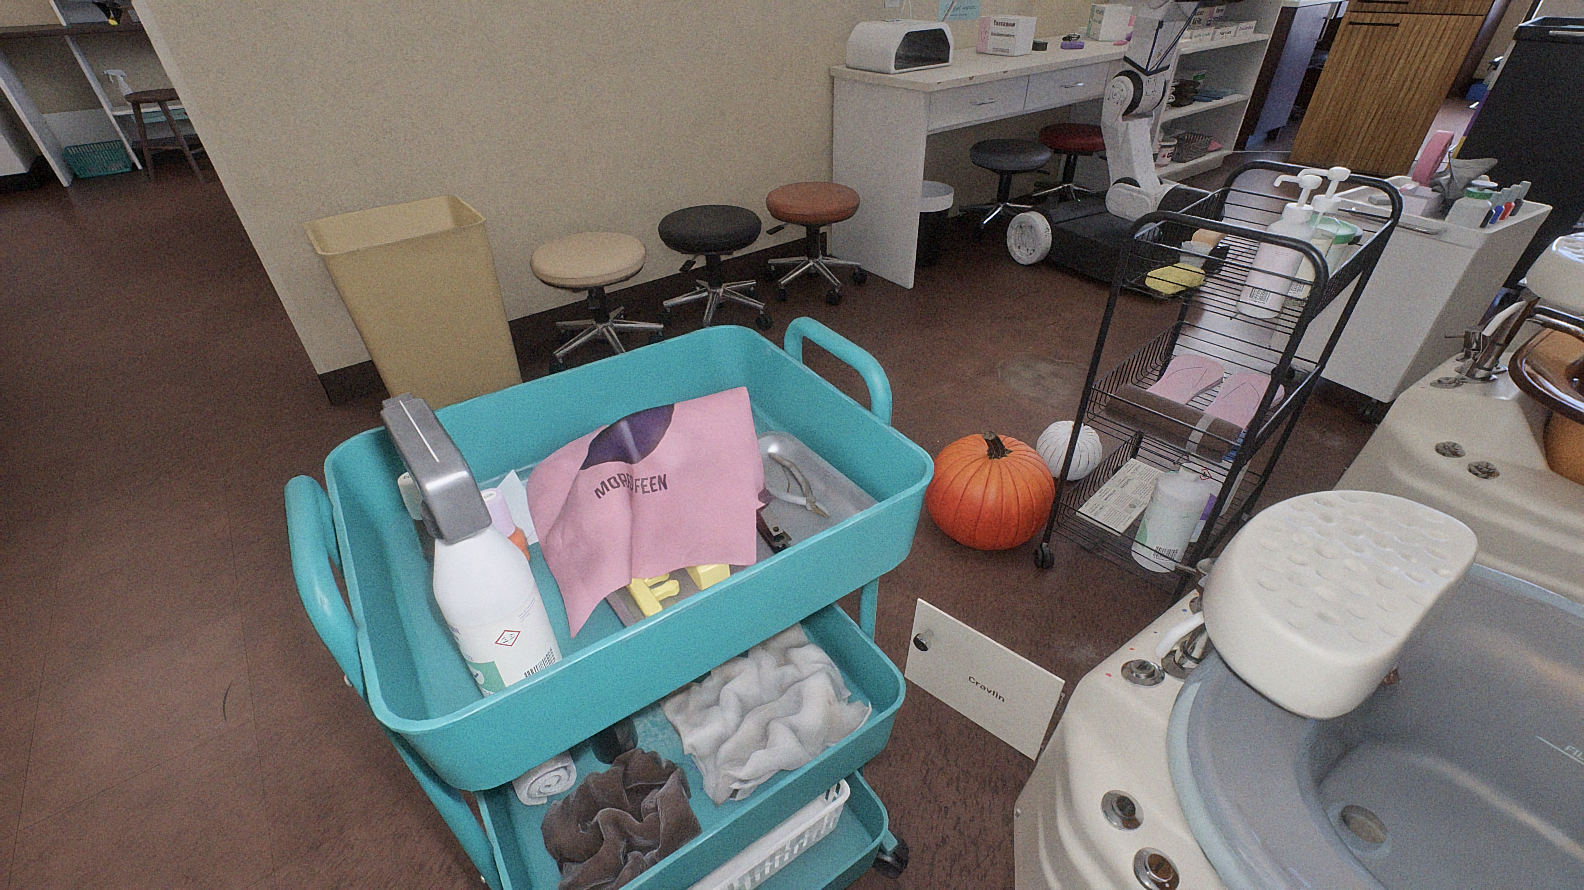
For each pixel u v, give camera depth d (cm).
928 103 221.5
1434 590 61.7
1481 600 78.2
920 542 149.3
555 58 192.1
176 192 382.3
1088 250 252.3
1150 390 129.6
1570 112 205.9
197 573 145.7
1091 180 344.1
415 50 172.3
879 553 52.3
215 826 103.2
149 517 160.6
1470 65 526.0
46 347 232.0
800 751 68.3
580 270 187.6
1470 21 317.6
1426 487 127.7
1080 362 211.3
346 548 46.0
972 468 138.6
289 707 119.3
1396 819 77.1
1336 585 63.2
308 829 102.6
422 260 164.2
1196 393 128.9
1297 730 67.5
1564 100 205.8
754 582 44.8
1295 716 68.0
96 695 122.0
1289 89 410.0
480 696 46.3
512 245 208.7
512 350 190.1
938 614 103.3
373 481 58.4
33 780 109.5
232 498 165.6
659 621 40.8
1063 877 80.8
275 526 157.2
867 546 50.7
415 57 173.0
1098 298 248.5
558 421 66.2
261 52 155.6
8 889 96.7
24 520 160.5
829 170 268.1
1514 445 122.1
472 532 35.1
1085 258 254.6
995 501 135.1
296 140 166.5
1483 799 78.4
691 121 224.7
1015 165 277.7
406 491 53.0
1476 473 120.8
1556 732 73.0
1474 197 152.9
